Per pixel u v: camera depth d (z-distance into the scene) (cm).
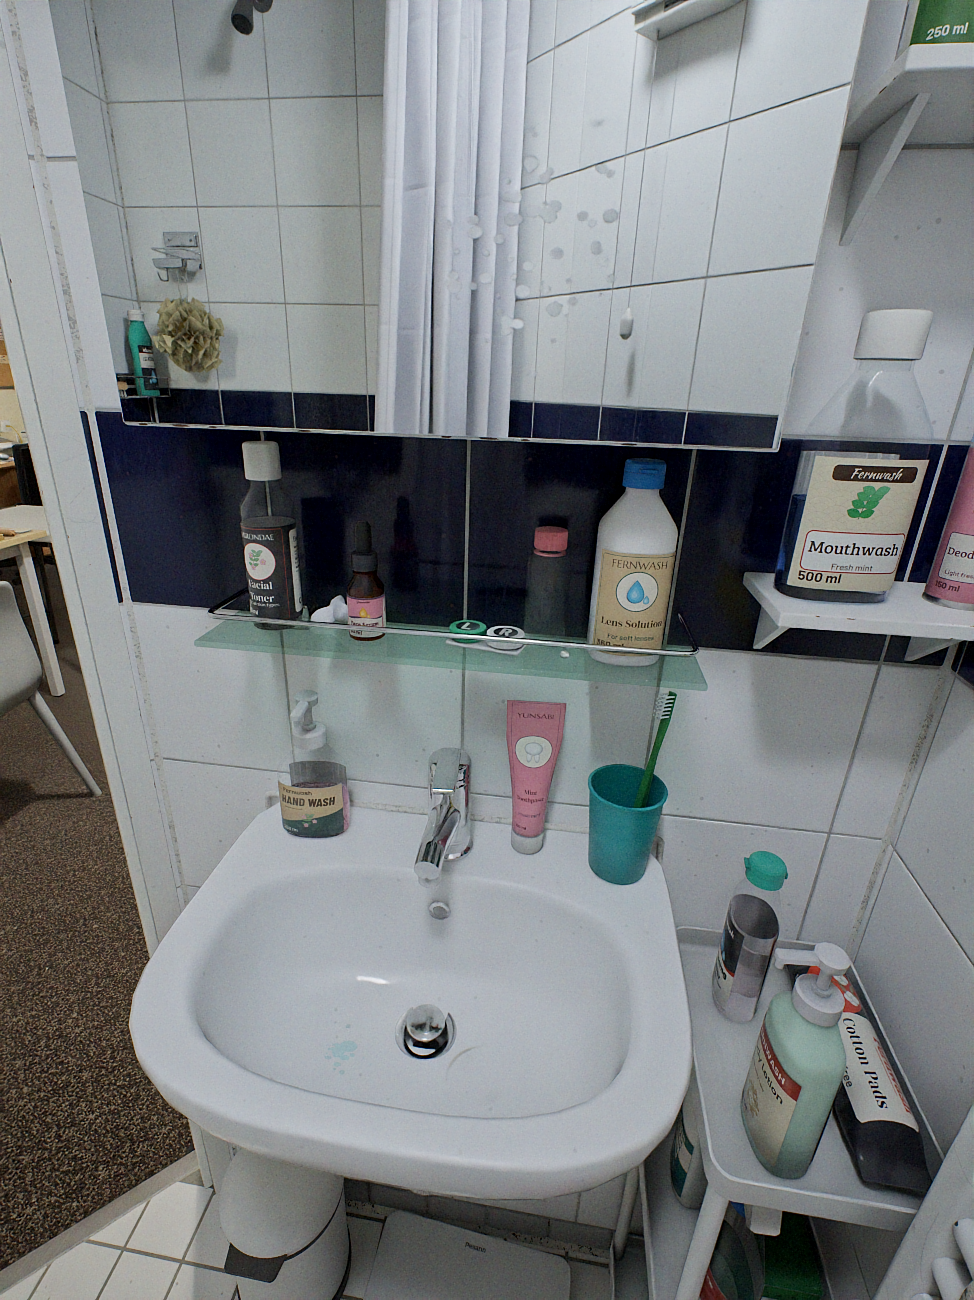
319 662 67.7
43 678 298.3
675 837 69.5
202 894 60.5
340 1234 91.5
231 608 66.8
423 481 58.7
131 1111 124.6
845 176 45.9
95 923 166.8
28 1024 140.6
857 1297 64.4
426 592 62.9
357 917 66.6
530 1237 101.9
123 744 73.2
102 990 148.8
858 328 49.3
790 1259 68.8
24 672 191.3
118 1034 139.1
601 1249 100.6
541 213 37.0
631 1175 87.9
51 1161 116.4
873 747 62.2
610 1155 41.1
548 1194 42.0
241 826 78.2
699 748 65.0
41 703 201.2
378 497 59.9
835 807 65.4
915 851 60.8
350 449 58.6
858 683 60.0
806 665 60.1
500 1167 40.4
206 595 66.6
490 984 65.9
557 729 62.5
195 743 74.3
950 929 54.7
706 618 59.7
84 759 237.1
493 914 64.5
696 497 55.7
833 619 46.7
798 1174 51.4
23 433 518.9
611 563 49.8
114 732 72.2
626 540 48.7
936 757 58.7
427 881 56.4
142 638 69.8
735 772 65.4
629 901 61.3
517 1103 55.8
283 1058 58.3
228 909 59.1
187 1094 43.8
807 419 52.2
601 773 64.7
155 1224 102.6
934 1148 52.0
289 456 59.7
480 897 64.2
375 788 73.0
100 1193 112.1
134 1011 49.4
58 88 51.0
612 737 66.0
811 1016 47.3
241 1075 45.0
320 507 61.1
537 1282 95.5
